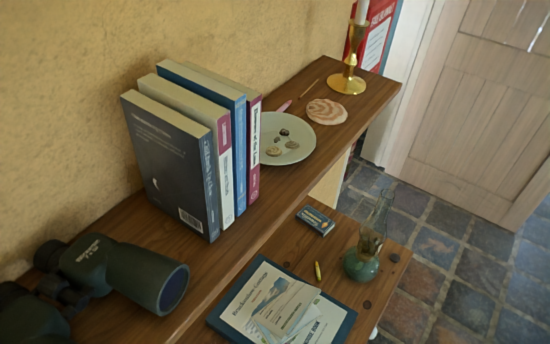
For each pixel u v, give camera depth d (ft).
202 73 1.605
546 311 6.346
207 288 1.573
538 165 6.516
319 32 2.876
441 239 7.322
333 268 3.577
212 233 1.699
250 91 1.521
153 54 1.650
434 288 6.563
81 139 1.538
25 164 1.386
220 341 3.053
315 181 2.078
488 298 6.471
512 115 6.315
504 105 6.302
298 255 3.665
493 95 6.317
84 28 1.342
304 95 2.647
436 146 7.472
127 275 1.410
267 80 2.553
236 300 3.190
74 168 1.573
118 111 1.630
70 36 1.313
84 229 1.772
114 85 1.554
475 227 7.570
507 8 5.535
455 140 7.399
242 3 1.989
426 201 8.018
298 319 2.928
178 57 1.781
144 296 1.375
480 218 7.754
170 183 1.626
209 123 1.369
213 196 1.557
